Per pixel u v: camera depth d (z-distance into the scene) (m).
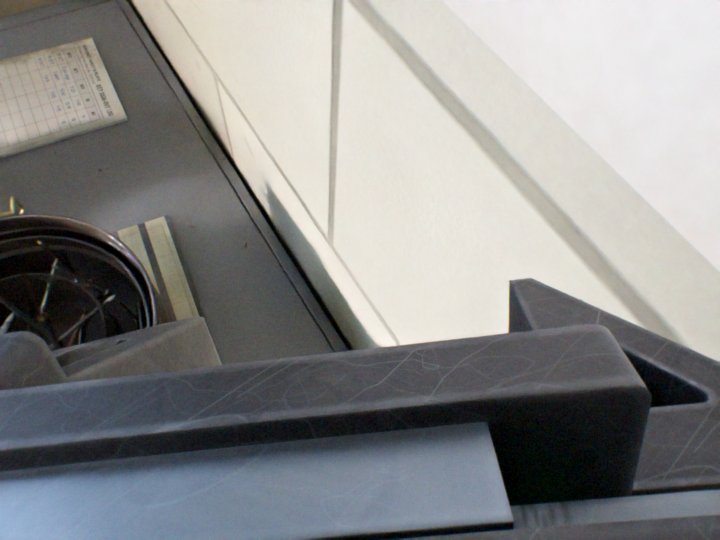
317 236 0.407
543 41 0.130
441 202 0.214
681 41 0.101
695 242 0.118
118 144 0.560
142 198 0.530
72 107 0.574
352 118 0.252
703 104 0.103
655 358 0.073
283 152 0.383
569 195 0.149
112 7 0.660
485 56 0.153
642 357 0.074
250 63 0.355
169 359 0.084
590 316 0.084
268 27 0.295
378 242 0.297
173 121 0.580
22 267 0.455
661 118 0.112
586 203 0.145
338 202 0.326
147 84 0.603
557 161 0.147
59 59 0.606
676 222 0.120
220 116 0.520
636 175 0.124
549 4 0.123
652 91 0.111
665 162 0.116
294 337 0.471
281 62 0.302
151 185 0.538
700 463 0.059
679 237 0.124
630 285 0.144
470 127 0.175
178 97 0.598
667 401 0.073
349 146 0.271
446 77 0.174
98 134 0.564
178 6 0.462
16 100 0.573
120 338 0.085
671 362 0.072
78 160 0.547
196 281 0.490
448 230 0.220
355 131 0.256
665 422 0.064
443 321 0.268
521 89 0.147
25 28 0.632
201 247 0.508
